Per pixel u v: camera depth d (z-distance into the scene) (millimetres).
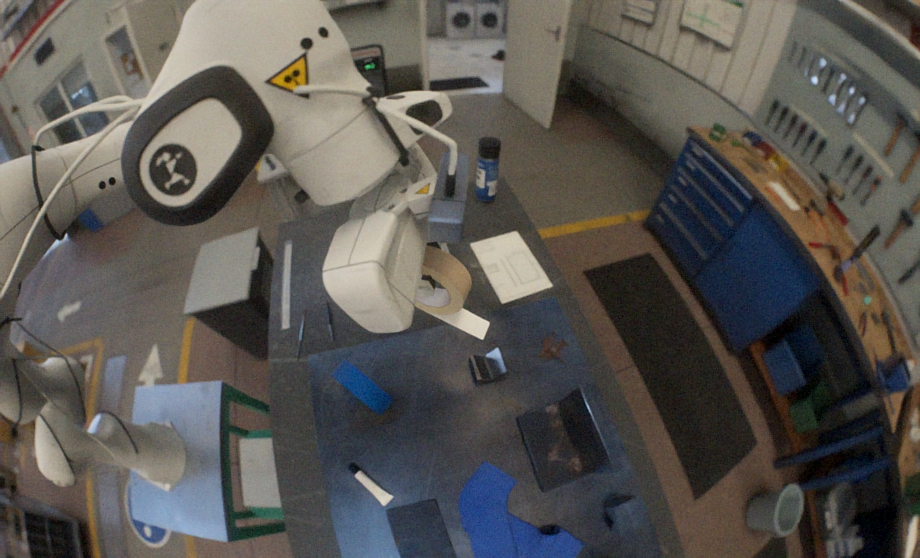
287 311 750
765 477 959
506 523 410
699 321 1596
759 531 771
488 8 5020
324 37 136
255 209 2195
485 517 417
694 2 1277
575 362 589
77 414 226
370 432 511
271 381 639
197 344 1497
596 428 397
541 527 408
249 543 894
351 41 2394
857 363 757
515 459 484
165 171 116
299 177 193
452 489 454
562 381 567
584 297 1713
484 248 872
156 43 1210
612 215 2122
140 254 1956
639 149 2632
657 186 2378
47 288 1696
